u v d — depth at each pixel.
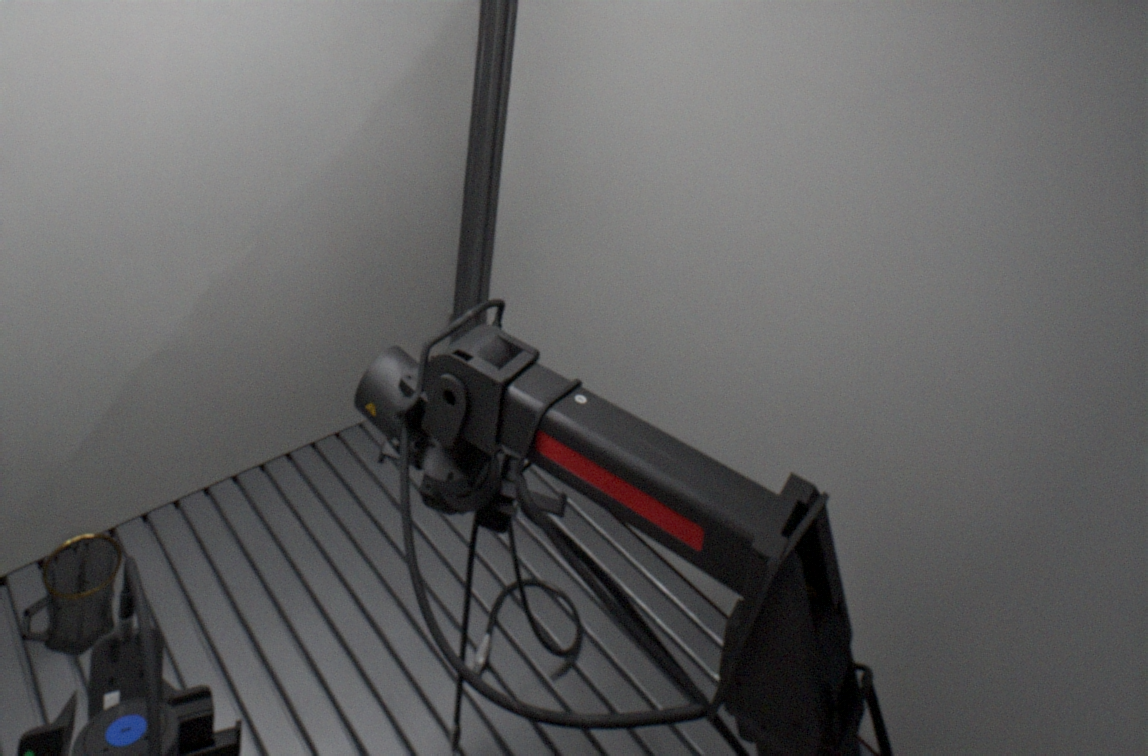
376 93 1.237
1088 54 0.763
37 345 1.024
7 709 0.918
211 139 1.100
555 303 1.283
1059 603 0.812
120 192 1.044
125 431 1.114
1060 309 0.791
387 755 0.898
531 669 1.008
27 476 1.051
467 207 1.370
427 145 1.314
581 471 0.637
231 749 0.673
